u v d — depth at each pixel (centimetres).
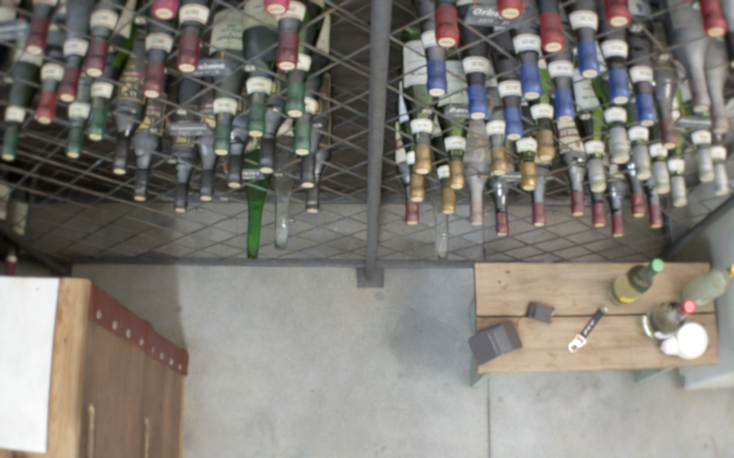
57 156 185.9
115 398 146.0
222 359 212.7
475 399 210.6
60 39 111.1
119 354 149.8
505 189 165.5
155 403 177.9
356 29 139.7
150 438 171.6
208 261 212.0
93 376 133.2
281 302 218.7
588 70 97.3
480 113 110.4
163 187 210.1
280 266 213.6
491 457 205.2
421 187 143.9
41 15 90.0
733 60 91.2
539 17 92.4
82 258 211.4
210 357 212.8
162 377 185.5
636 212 151.3
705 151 132.2
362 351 214.5
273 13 84.9
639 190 152.5
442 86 103.2
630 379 212.9
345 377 212.0
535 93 104.0
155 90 102.7
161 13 83.7
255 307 218.0
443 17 90.5
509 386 211.9
